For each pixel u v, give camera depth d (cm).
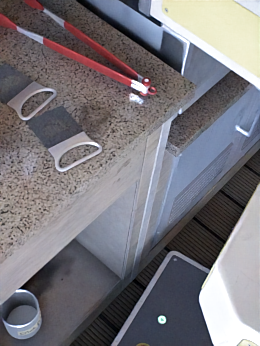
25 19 94.4
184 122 109.3
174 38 92.5
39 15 95.3
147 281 167.3
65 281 153.6
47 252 92.9
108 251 148.4
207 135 129.0
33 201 75.3
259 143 192.6
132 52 93.0
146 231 140.9
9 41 91.1
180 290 139.6
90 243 154.3
